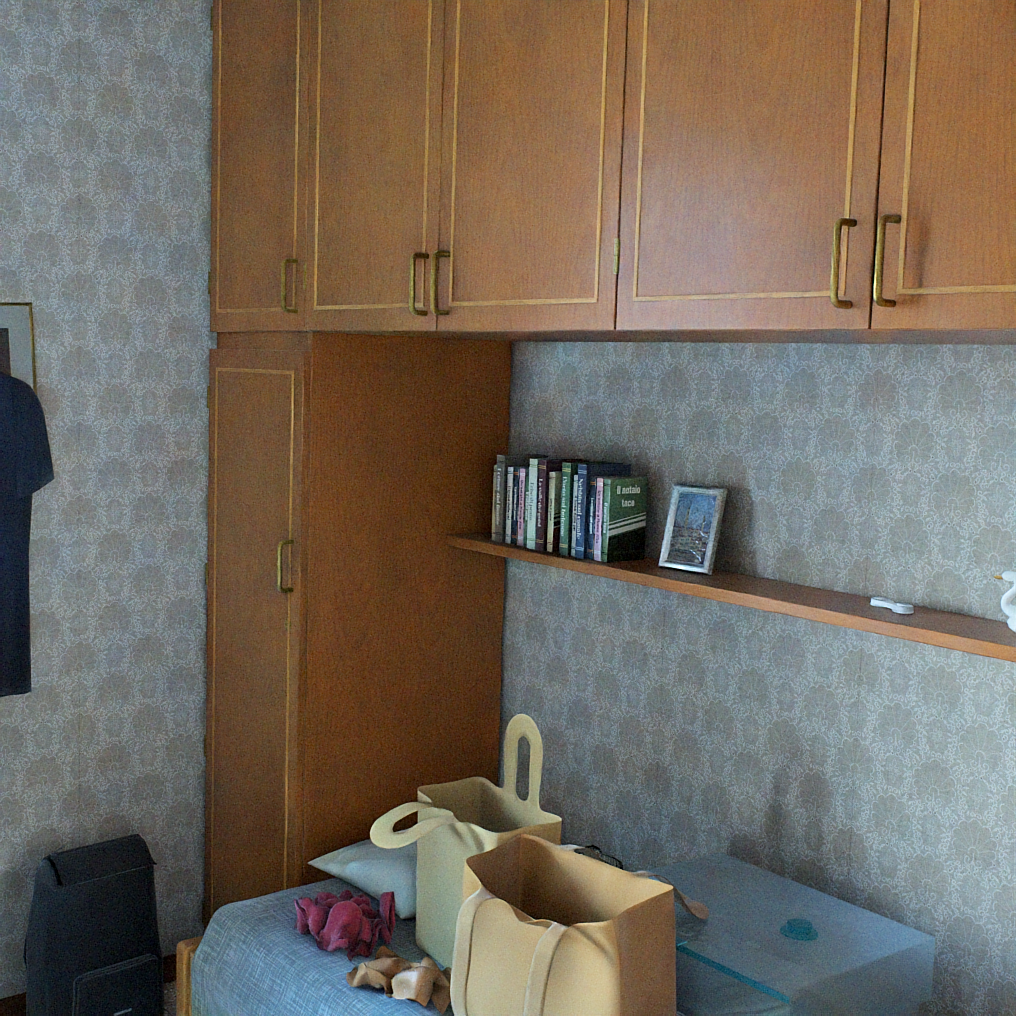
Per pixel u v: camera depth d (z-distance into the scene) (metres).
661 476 3.008
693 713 2.959
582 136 2.278
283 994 2.651
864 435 2.578
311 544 3.088
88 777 3.331
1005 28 1.667
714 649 2.903
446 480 3.305
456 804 2.767
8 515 3.106
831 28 1.871
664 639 3.020
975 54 1.700
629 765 3.125
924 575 2.486
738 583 2.688
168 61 3.276
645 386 3.037
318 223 2.957
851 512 2.609
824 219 1.893
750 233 1.999
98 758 3.342
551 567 3.317
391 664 3.258
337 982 2.582
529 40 2.376
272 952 2.731
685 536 2.842
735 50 2.008
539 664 3.367
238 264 3.254
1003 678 2.369
